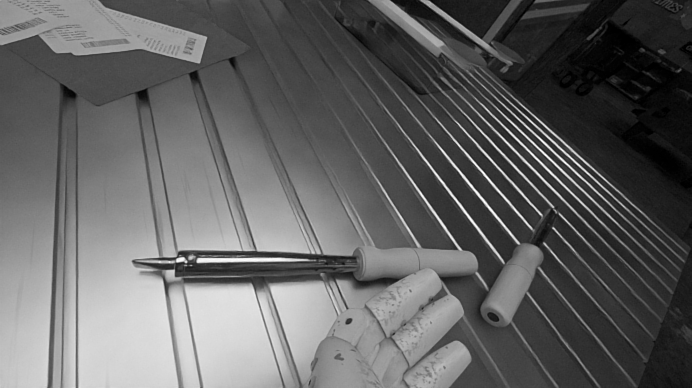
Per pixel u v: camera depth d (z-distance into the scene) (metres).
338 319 0.095
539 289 0.290
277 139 0.280
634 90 7.527
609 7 1.244
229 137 0.257
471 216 0.323
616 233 0.441
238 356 0.158
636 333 0.305
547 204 0.413
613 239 0.424
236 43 0.360
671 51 6.897
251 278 0.188
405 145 0.365
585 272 0.341
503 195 0.381
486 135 0.486
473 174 0.385
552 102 3.868
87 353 0.136
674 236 0.528
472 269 0.238
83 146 0.199
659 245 0.475
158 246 0.178
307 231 0.237
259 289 0.196
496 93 0.666
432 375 0.104
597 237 0.408
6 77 0.210
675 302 1.771
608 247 0.407
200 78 0.293
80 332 0.139
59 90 0.220
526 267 0.261
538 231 0.324
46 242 0.157
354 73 0.440
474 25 1.154
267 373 0.158
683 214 2.969
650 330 0.318
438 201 0.317
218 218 0.204
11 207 0.161
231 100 0.290
